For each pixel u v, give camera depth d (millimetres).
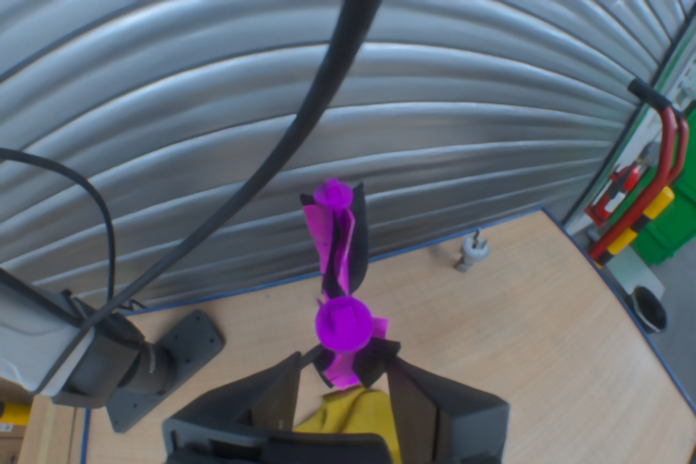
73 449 272
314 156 294
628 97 349
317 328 88
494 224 364
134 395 176
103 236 256
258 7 150
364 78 234
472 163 388
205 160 247
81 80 122
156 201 258
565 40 221
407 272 311
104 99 147
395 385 96
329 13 171
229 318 267
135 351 137
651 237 1073
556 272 294
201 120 212
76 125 147
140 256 311
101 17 96
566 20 194
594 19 189
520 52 236
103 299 351
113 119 166
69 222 213
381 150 316
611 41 220
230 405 53
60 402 69
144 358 167
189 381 208
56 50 92
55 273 254
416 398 70
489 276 300
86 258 267
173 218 287
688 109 646
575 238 1382
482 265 313
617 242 619
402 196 399
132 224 265
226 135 236
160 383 180
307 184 323
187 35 145
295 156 285
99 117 156
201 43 156
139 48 134
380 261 325
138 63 142
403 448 74
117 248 282
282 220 359
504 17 194
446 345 241
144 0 105
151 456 139
